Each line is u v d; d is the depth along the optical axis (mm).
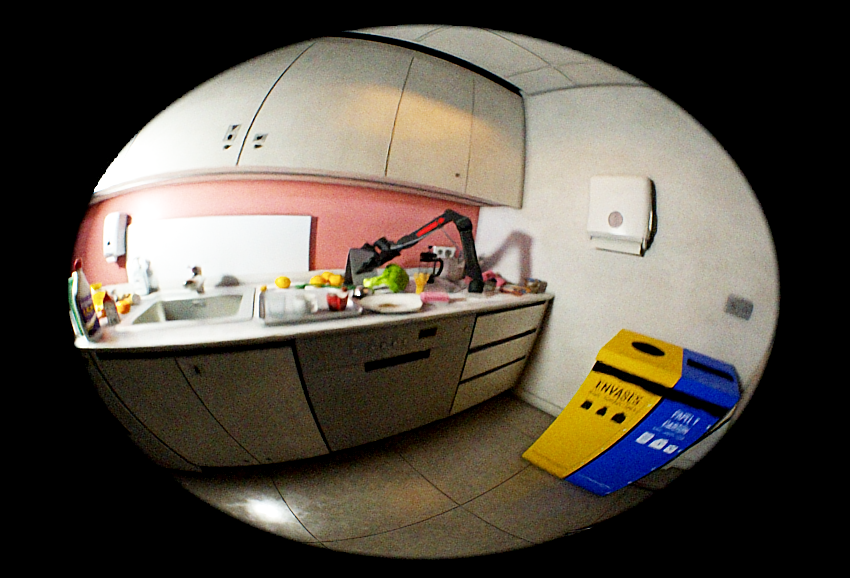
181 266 694
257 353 489
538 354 1267
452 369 925
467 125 842
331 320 608
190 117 264
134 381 272
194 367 395
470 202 1330
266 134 481
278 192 842
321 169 706
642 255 778
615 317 911
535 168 1099
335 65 401
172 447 317
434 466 787
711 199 421
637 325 822
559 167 985
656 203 661
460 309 800
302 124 524
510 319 1027
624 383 535
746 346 330
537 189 1130
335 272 1116
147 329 355
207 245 740
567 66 404
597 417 587
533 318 1155
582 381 1039
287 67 311
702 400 294
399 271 926
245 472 516
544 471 699
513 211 1288
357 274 953
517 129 1005
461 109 785
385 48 409
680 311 653
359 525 362
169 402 346
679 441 291
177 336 373
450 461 823
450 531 353
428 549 220
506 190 1117
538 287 1154
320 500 481
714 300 512
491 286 1161
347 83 492
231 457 478
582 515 300
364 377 694
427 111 717
